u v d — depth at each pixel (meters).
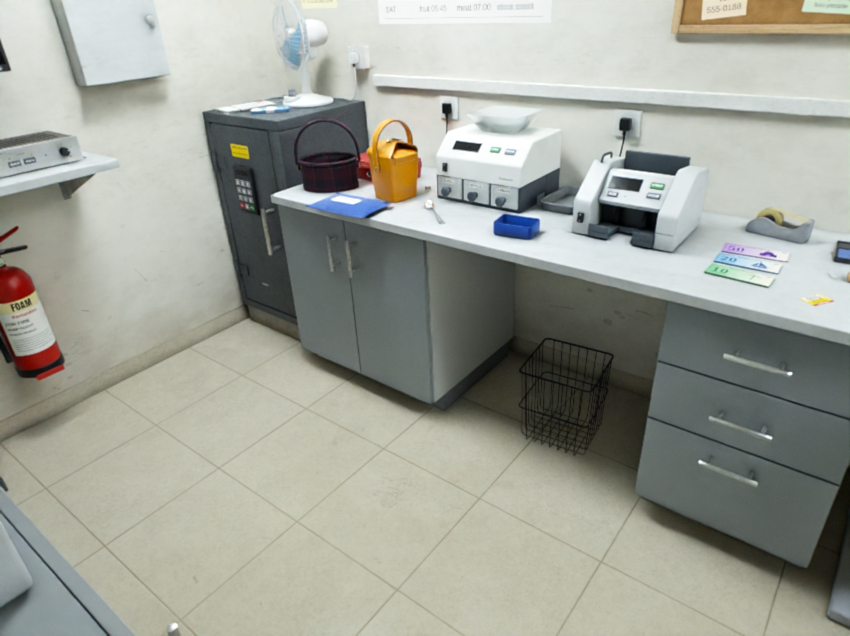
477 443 2.086
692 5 1.646
